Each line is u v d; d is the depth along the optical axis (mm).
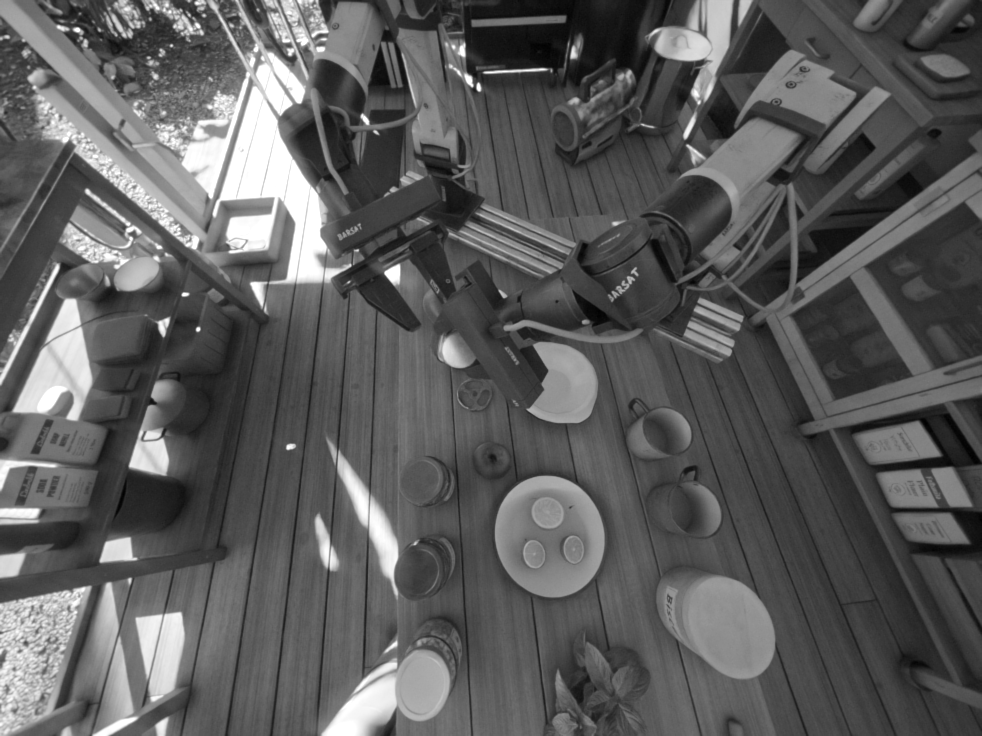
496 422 640
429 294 676
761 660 421
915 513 1104
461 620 519
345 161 343
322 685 1108
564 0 1973
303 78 2441
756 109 269
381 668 839
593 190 2011
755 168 260
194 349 1253
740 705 481
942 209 938
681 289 610
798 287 1371
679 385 1528
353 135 384
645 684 462
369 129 363
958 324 1003
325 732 624
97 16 2680
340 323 1644
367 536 1282
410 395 660
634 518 576
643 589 536
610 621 519
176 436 1295
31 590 725
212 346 1349
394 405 1483
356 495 1337
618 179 2049
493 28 2055
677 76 1898
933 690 1086
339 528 1291
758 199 418
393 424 1450
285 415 1463
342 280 369
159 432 1224
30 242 783
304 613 1184
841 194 1135
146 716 960
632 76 1861
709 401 1498
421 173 2060
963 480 1096
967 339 983
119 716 1075
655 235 238
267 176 2042
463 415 645
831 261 1238
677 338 695
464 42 2151
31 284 778
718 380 1538
